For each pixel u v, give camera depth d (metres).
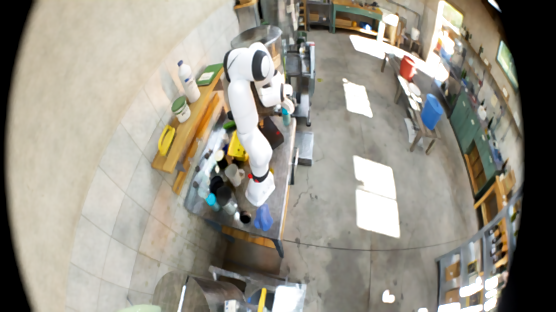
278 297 0.830
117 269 0.462
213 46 1.196
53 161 0.168
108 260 0.418
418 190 1.481
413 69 1.753
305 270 1.477
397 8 2.841
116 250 0.478
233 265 1.634
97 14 0.257
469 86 0.991
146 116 0.678
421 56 3.088
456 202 1.081
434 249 1.025
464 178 1.126
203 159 1.214
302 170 2.062
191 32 0.911
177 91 0.889
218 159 1.130
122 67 0.480
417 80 2.548
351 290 1.248
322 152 2.132
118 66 0.456
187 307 0.348
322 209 1.760
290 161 1.171
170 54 0.774
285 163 1.134
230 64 0.589
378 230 1.458
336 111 2.453
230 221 0.998
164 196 0.845
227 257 1.689
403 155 1.796
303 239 1.644
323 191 1.863
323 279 1.388
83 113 0.312
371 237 1.450
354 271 1.336
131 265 0.558
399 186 1.612
